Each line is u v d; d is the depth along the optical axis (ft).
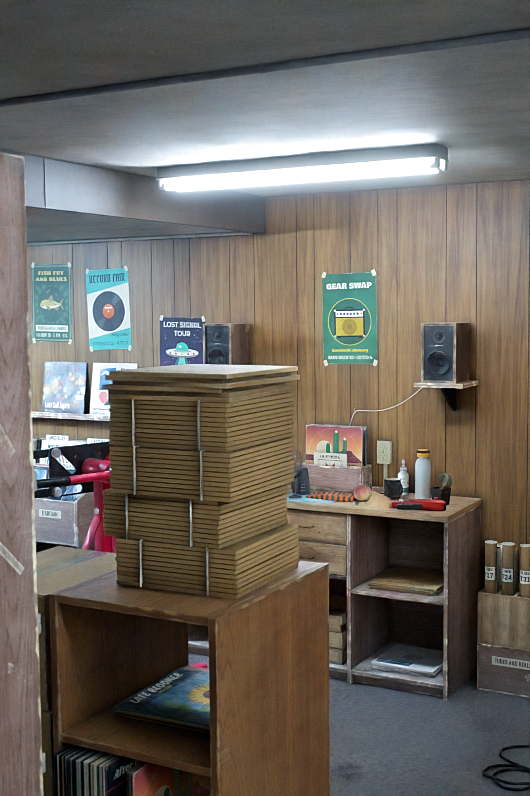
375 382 17.673
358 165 13.204
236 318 18.846
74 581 8.527
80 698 8.307
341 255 17.779
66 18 6.992
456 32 7.454
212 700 7.398
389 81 9.057
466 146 12.797
